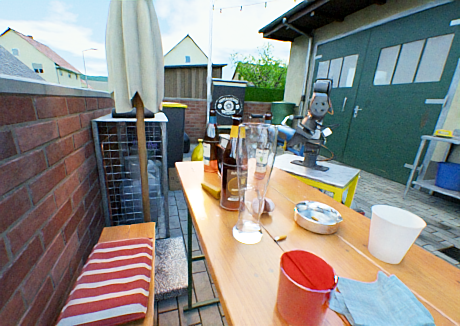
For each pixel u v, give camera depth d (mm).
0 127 488
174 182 2400
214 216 522
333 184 864
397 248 372
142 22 818
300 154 1654
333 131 4088
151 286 646
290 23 4142
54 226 709
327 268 369
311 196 662
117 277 631
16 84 538
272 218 524
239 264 370
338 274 357
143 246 765
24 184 564
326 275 353
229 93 4764
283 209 572
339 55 3858
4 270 482
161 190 2216
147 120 1236
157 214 1447
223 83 4654
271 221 511
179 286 1110
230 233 457
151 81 876
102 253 725
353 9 3428
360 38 3450
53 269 689
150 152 2410
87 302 548
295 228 486
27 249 562
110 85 926
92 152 1160
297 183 767
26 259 556
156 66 860
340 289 321
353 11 3499
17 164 536
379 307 290
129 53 806
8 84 509
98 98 1328
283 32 4682
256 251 405
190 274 977
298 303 301
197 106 4880
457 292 332
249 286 326
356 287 329
